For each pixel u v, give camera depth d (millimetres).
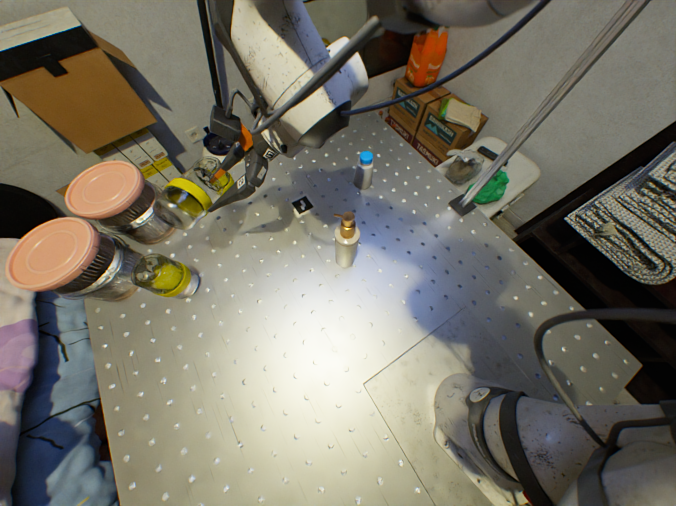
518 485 329
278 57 221
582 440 227
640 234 607
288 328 524
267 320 543
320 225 640
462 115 1256
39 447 513
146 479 411
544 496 234
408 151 763
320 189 693
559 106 1019
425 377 471
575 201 972
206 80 1244
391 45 1521
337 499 401
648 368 899
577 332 522
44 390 603
